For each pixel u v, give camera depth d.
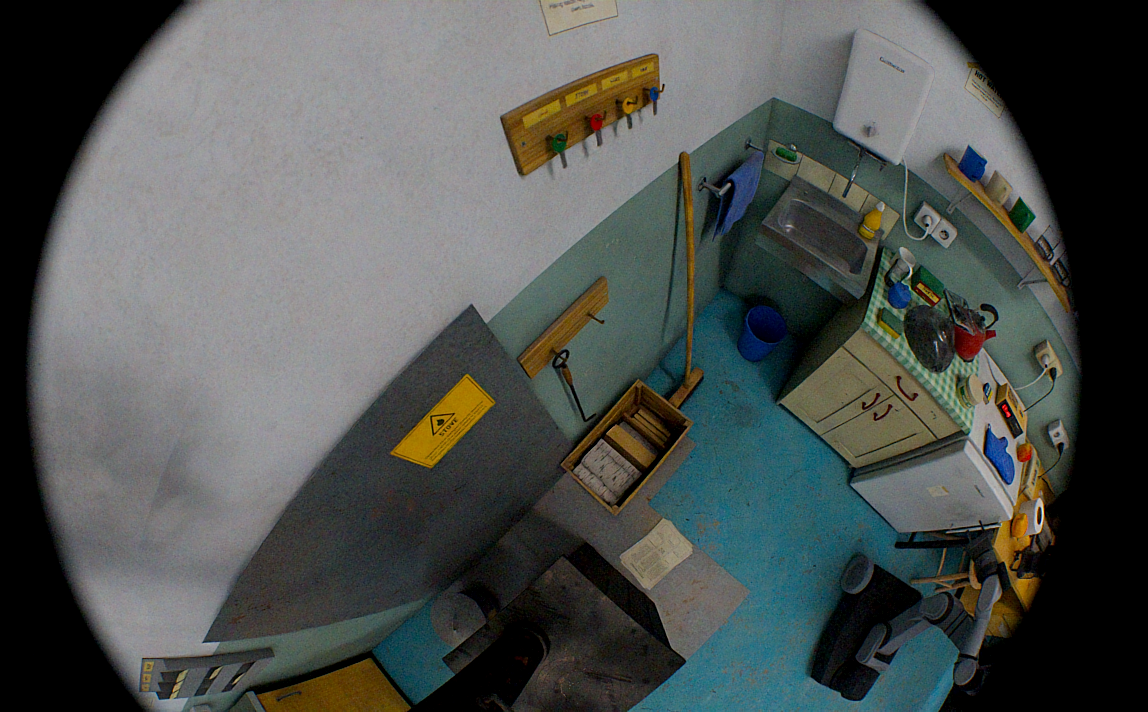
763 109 0.762
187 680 0.238
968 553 0.369
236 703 0.459
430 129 0.267
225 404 0.256
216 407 0.247
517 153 0.348
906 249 0.703
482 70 0.251
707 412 1.576
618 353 1.124
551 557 1.445
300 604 0.526
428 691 1.214
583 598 0.715
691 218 0.752
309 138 0.188
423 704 0.295
